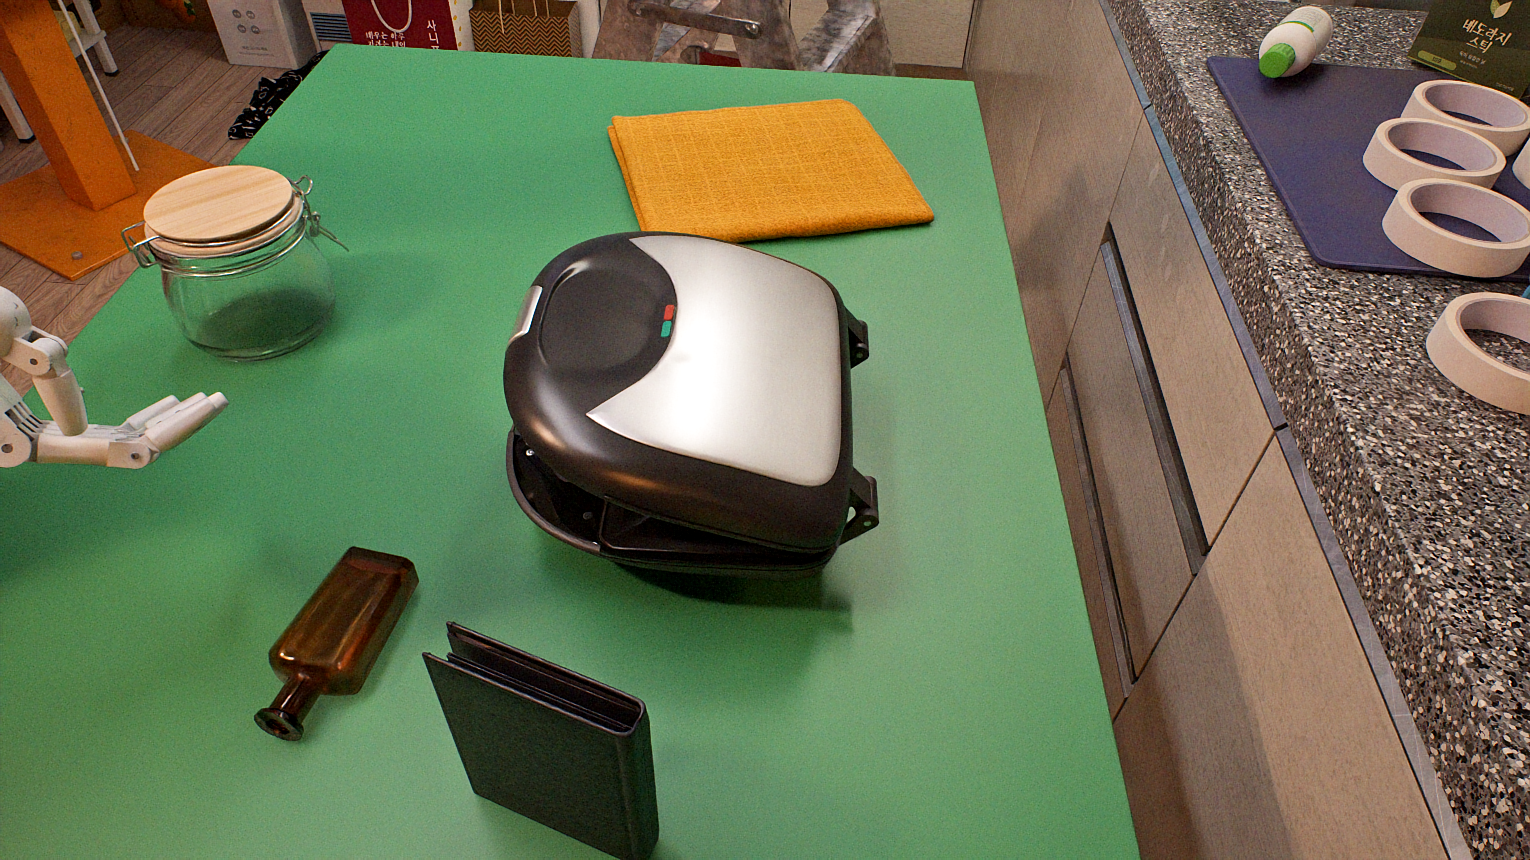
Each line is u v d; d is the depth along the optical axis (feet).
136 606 1.836
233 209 2.176
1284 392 2.165
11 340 1.275
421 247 2.694
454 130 3.165
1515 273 2.278
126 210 7.140
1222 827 2.427
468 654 1.380
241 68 8.908
